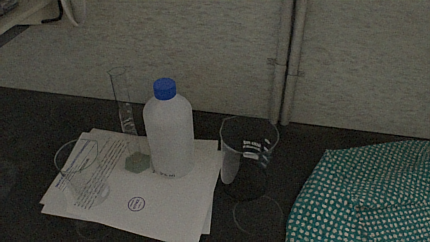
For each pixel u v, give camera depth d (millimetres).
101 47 648
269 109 664
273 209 493
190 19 571
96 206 490
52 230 450
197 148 602
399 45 512
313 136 630
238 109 680
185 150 509
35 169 552
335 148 602
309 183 510
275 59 584
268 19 541
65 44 661
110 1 575
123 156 583
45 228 451
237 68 617
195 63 629
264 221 475
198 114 688
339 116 637
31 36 664
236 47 589
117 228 462
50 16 583
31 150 593
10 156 576
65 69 707
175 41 606
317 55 564
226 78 637
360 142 614
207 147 605
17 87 784
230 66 618
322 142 616
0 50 711
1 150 589
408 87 558
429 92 552
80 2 587
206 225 468
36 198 498
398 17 481
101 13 596
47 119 674
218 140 623
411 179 506
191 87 668
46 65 711
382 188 492
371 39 519
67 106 713
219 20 561
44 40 664
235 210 493
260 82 627
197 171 556
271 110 640
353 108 618
